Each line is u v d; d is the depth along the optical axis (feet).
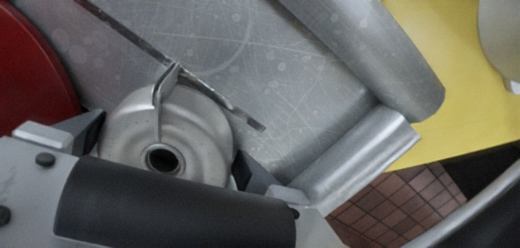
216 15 0.449
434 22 0.623
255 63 0.497
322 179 0.536
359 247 5.019
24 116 0.368
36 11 0.415
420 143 0.827
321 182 0.537
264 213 0.244
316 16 0.366
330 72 0.512
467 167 3.418
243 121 0.555
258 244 0.224
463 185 3.276
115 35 0.454
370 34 0.364
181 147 0.460
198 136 0.431
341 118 0.566
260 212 0.243
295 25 0.463
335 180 0.521
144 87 0.471
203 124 0.425
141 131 0.425
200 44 0.474
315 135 0.585
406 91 0.417
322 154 0.613
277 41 0.477
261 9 0.447
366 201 4.824
